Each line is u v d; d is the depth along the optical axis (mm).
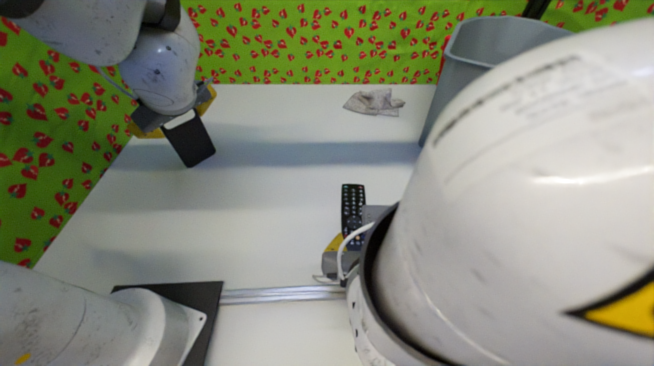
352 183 584
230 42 760
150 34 281
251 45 770
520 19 627
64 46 206
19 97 420
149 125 394
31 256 432
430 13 727
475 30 638
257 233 491
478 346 68
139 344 281
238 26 727
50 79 469
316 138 688
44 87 459
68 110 502
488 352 65
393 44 791
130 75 274
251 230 495
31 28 188
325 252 361
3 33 400
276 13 706
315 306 407
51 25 187
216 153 637
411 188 77
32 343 180
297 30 744
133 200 534
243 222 506
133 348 274
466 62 451
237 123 722
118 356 257
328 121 742
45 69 461
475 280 53
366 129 721
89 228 487
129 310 282
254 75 847
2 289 163
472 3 713
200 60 798
